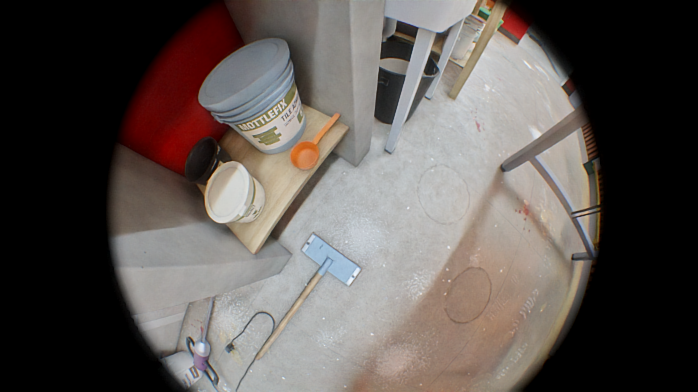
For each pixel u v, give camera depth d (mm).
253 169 437
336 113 418
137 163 181
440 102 778
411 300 596
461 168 699
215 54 256
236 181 332
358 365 539
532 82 902
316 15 168
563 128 274
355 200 679
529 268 587
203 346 474
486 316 558
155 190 208
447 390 473
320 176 702
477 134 737
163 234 165
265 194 422
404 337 563
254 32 244
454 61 608
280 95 278
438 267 619
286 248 647
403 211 667
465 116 760
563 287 526
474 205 664
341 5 139
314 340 568
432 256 629
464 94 797
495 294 577
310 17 175
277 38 237
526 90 856
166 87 193
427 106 770
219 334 557
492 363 486
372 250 640
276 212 411
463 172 695
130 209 115
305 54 271
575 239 585
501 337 520
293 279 622
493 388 429
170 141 293
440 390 478
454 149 718
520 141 735
